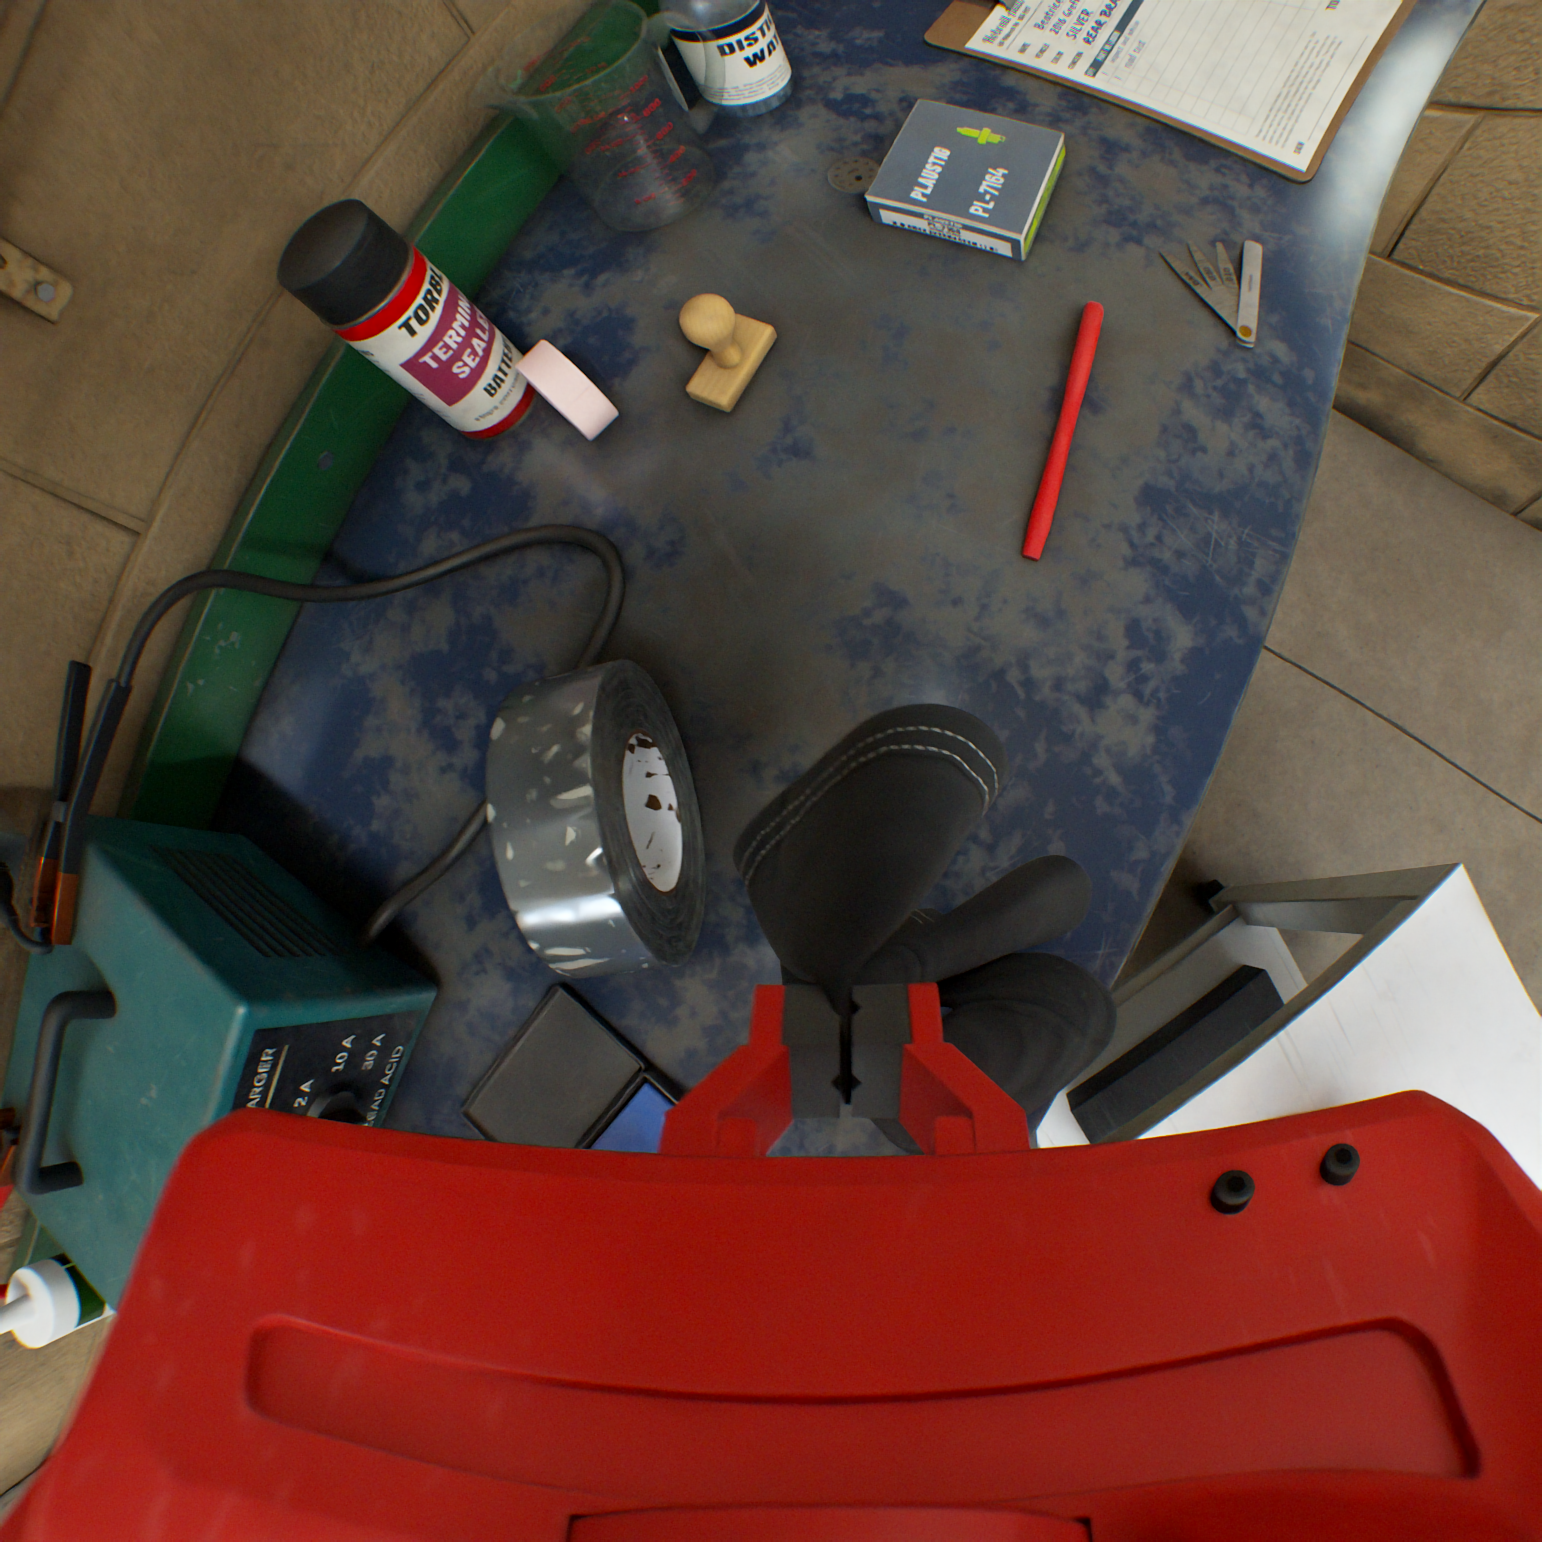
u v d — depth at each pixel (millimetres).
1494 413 988
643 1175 121
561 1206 116
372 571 638
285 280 421
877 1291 102
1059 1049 259
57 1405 697
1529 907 1088
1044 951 497
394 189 540
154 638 557
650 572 581
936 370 549
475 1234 112
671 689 568
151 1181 415
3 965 508
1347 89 486
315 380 568
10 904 417
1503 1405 73
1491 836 1121
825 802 225
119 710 437
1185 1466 75
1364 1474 69
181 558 550
